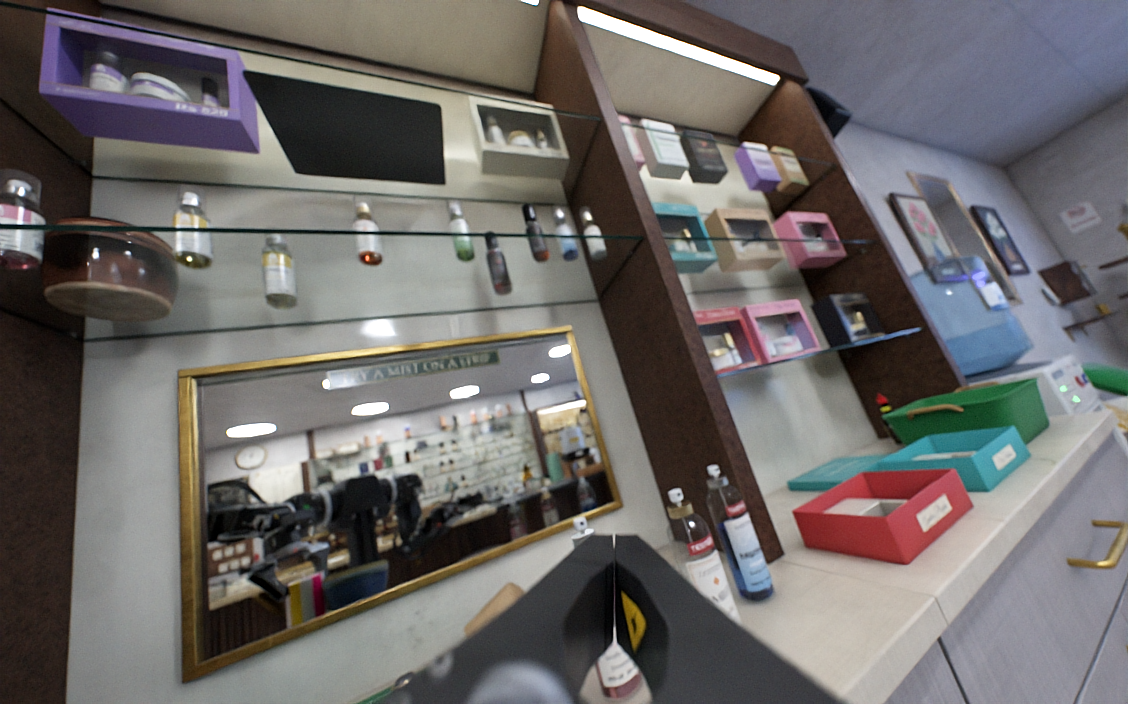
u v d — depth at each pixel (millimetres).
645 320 675
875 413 1099
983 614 377
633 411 783
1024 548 451
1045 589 439
